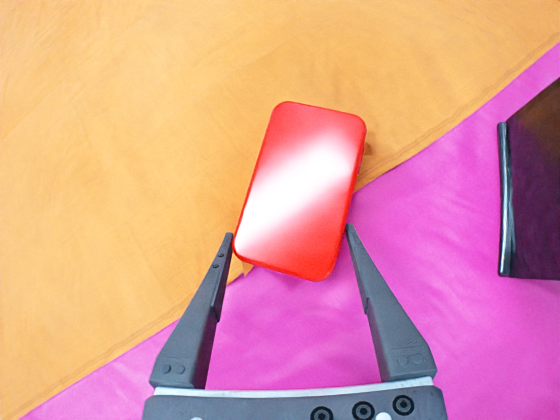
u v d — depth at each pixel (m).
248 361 0.219
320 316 0.220
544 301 0.197
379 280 0.153
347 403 0.097
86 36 0.310
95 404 0.225
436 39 0.252
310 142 0.204
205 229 0.238
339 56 0.259
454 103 0.238
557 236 0.148
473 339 0.201
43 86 0.304
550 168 0.155
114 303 0.240
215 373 0.220
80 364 0.233
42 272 0.256
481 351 0.198
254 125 0.256
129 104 0.278
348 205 0.194
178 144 0.261
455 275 0.213
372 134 0.237
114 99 0.282
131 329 0.234
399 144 0.236
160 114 0.270
